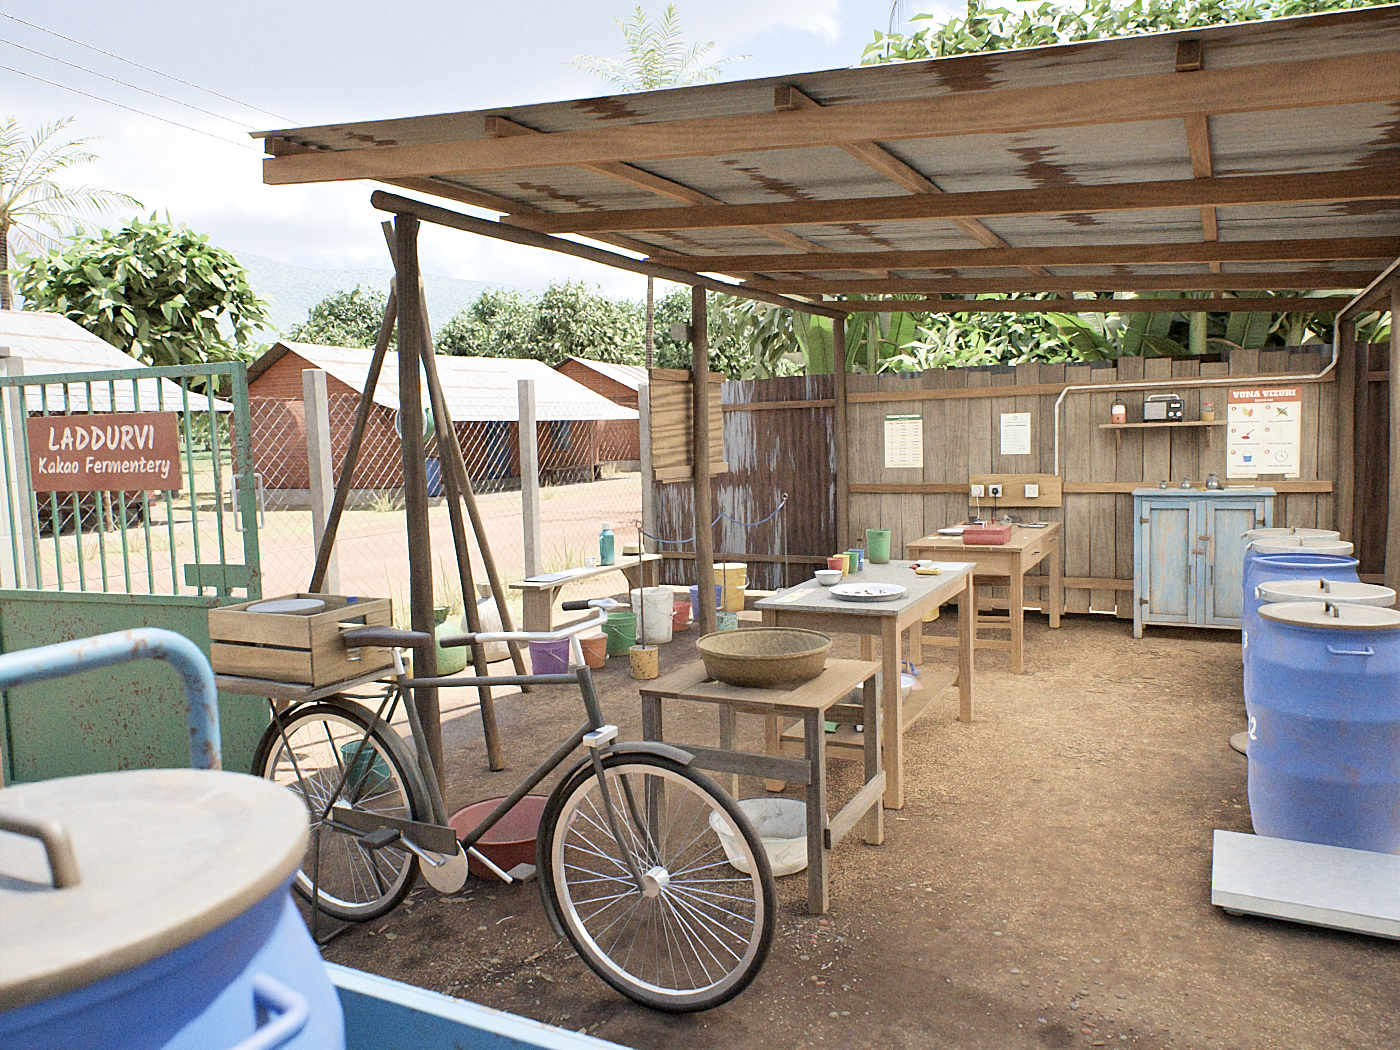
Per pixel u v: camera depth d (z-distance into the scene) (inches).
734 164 154.37
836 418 325.02
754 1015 106.00
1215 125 123.03
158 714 163.09
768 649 149.03
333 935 124.89
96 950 22.49
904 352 508.88
